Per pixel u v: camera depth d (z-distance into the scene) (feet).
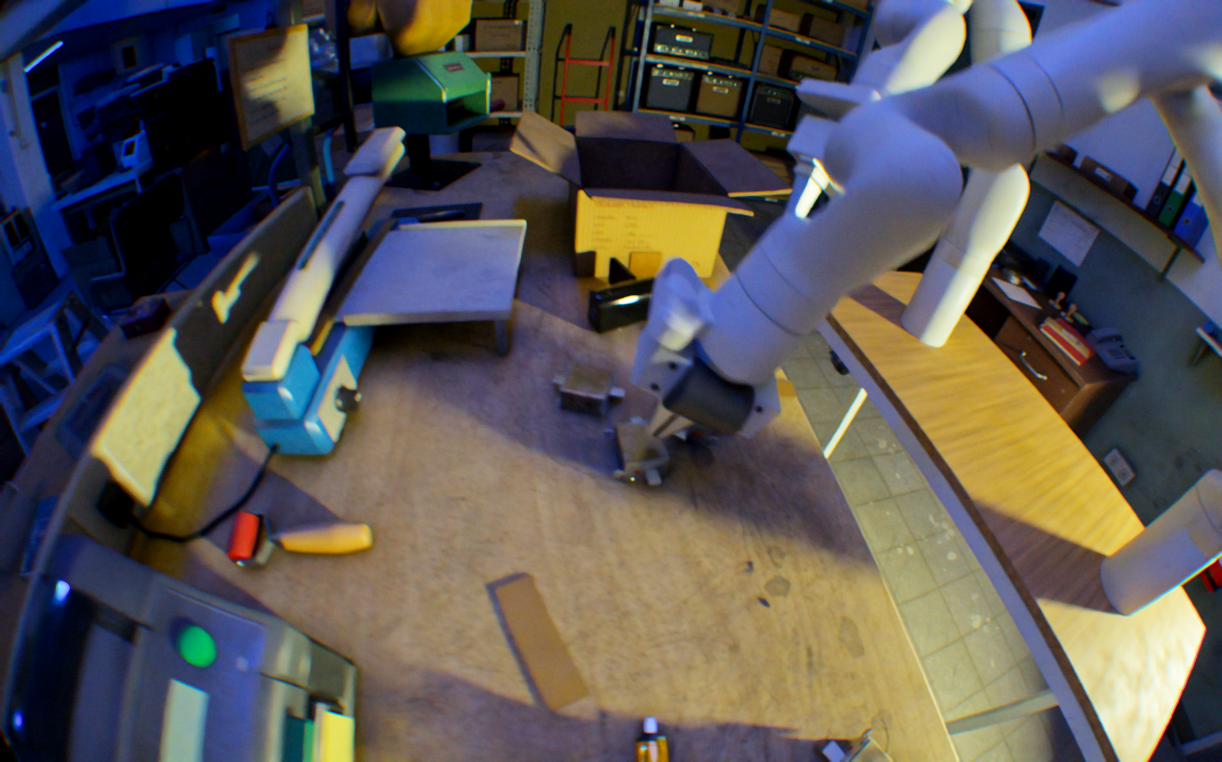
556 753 0.750
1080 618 1.078
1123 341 4.381
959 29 1.039
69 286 3.876
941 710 3.125
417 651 0.837
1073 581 1.200
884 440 5.835
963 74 0.657
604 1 8.549
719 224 2.186
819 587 1.198
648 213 2.045
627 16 8.962
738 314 0.952
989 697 3.199
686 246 2.232
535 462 1.349
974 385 2.030
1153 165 3.485
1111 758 0.670
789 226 0.863
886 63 1.130
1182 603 1.093
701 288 1.061
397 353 1.558
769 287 0.899
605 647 0.976
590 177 2.770
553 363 1.693
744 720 0.884
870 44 8.961
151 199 2.729
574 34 8.983
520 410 1.490
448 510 1.153
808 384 6.424
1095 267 4.745
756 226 10.538
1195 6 0.310
